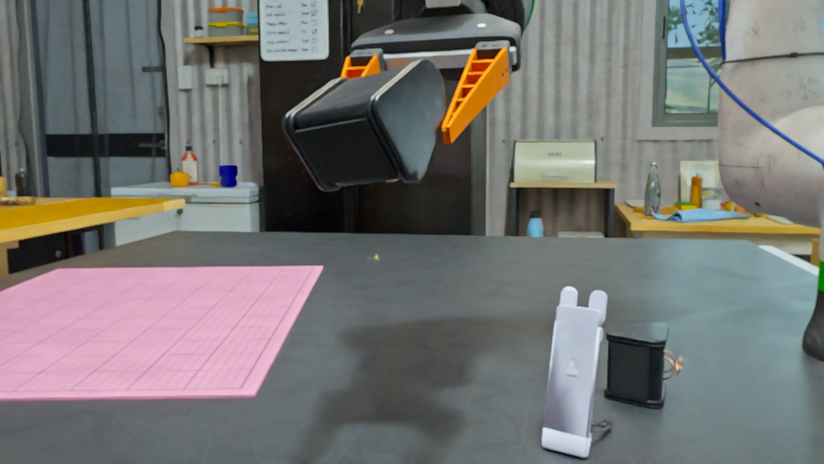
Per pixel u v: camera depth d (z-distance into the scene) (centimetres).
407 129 32.8
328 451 50.1
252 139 365.3
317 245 144.7
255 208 317.4
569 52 326.6
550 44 327.3
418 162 33.4
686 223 251.4
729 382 63.4
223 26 344.7
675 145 321.0
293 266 121.5
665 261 123.6
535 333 79.4
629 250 135.6
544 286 104.0
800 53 78.0
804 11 78.3
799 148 68.7
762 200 80.8
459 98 38.1
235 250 139.1
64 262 127.1
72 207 163.2
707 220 257.3
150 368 67.5
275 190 294.0
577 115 327.8
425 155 34.0
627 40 319.6
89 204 170.3
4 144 397.9
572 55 326.3
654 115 323.7
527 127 333.4
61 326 82.8
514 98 333.3
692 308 90.3
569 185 301.4
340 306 92.7
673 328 81.1
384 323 84.1
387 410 57.5
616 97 324.1
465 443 51.2
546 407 50.2
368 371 67.0
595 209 332.1
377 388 62.5
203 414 56.9
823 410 56.8
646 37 316.9
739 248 137.0
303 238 154.8
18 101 390.2
